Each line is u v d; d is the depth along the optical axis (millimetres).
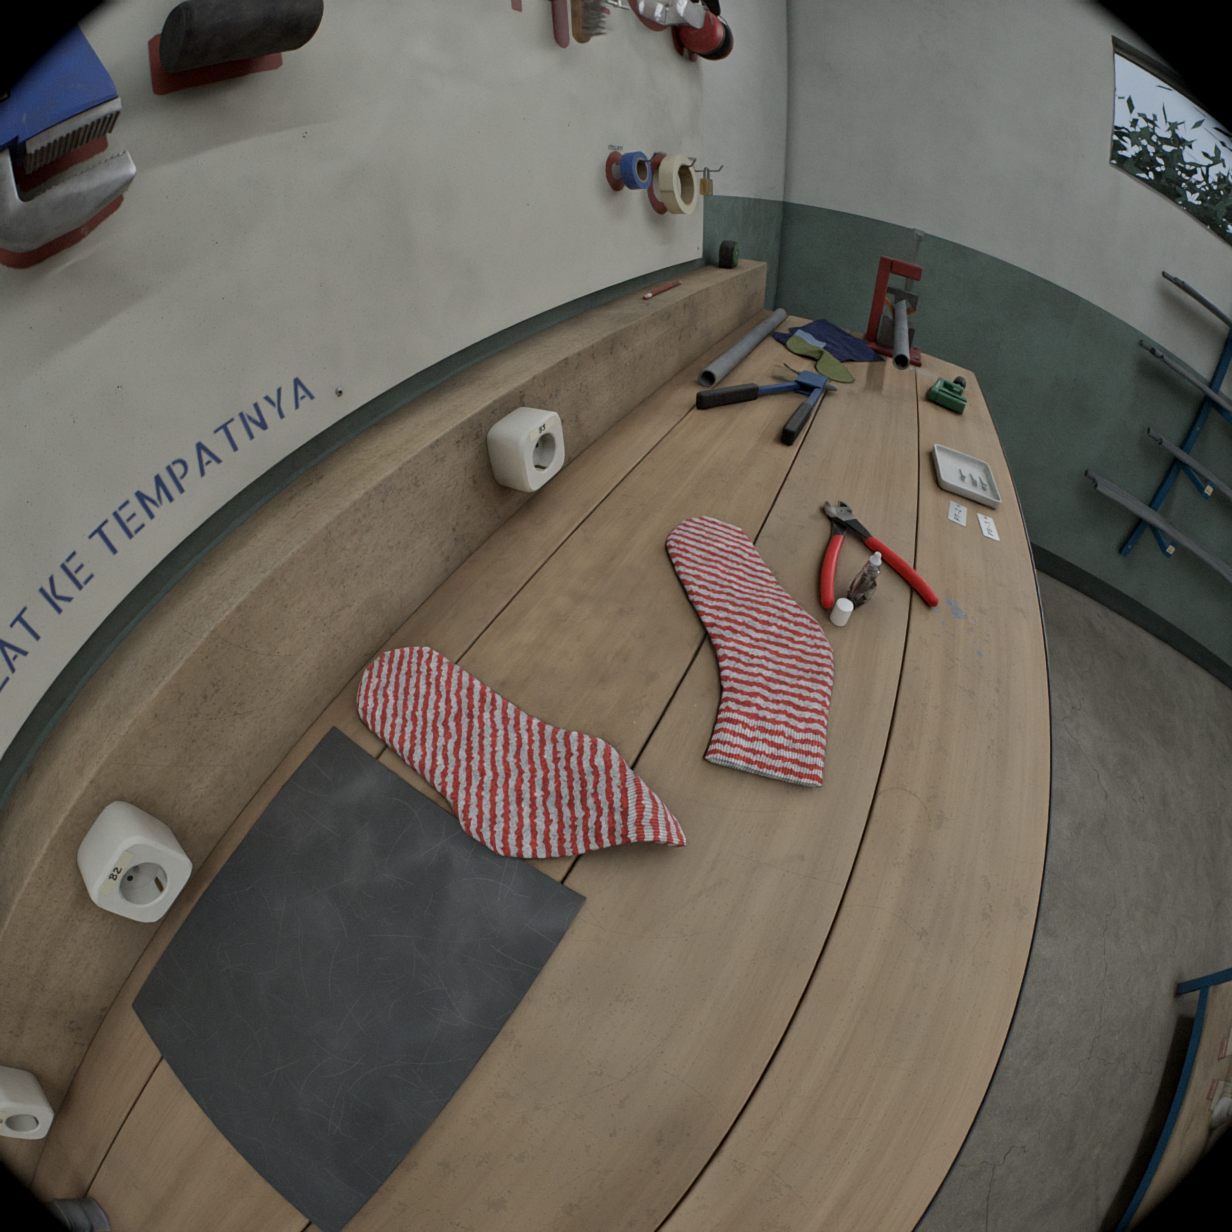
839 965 236
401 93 217
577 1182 157
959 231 967
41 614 178
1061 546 1494
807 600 428
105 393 176
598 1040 221
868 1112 166
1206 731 981
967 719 336
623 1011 233
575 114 377
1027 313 1017
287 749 347
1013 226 827
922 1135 144
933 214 977
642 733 354
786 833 298
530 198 411
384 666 393
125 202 114
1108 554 1344
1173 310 572
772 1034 214
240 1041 195
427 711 364
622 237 587
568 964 253
